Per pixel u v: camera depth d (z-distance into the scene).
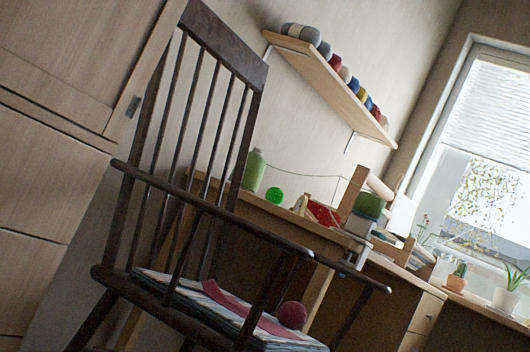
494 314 3.074
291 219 2.033
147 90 1.562
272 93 2.518
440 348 3.341
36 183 1.230
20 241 1.246
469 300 3.140
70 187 1.301
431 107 3.697
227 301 1.550
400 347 2.782
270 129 2.593
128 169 1.455
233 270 2.731
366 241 1.960
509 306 3.149
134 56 1.329
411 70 3.525
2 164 1.156
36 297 1.328
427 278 2.878
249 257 2.802
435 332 3.371
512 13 3.644
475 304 3.121
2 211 1.189
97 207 1.966
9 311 1.283
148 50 1.346
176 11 1.373
